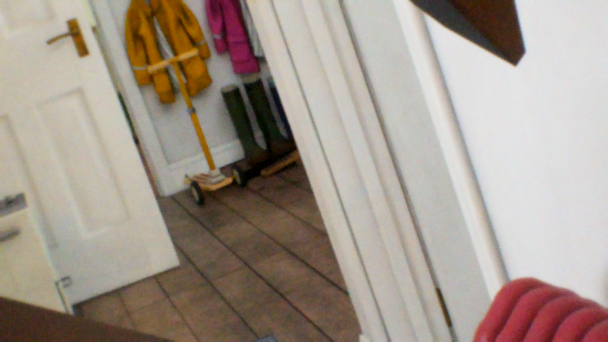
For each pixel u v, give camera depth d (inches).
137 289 189.19
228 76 258.66
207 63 257.26
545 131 57.48
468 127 67.32
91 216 190.94
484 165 67.17
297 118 104.22
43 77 186.44
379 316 105.76
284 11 100.52
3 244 168.42
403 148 102.54
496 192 66.97
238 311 159.84
